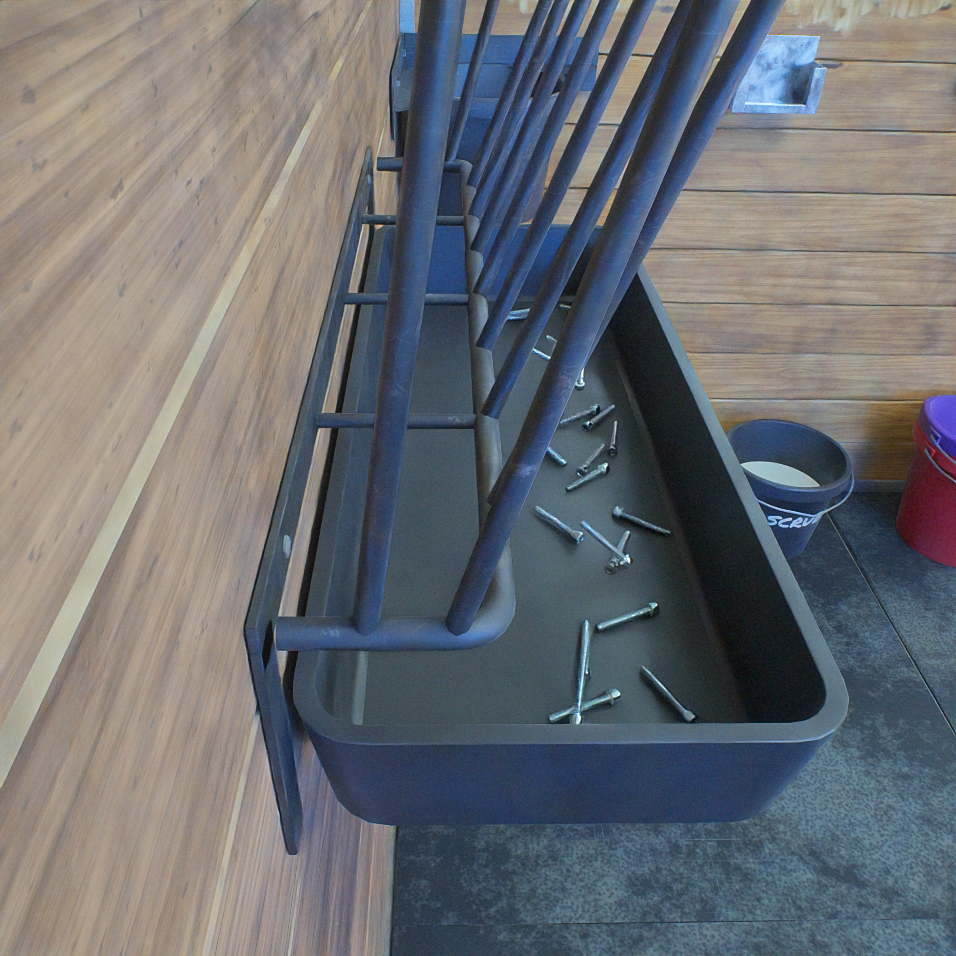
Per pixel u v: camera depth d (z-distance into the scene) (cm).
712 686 56.7
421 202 26.1
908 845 152.6
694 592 63.8
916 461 211.1
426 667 57.3
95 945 21.1
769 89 174.3
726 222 191.5
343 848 76.5
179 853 27.9
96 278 21.0
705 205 189.0
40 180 18.0
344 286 69.1
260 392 40.1
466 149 150.5
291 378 48.4
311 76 55.2
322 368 56.5
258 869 40.2
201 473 30.3
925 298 204.4
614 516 70.6
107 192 21.6
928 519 210.4
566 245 46.0
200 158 29.9
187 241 28.5
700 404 69.0
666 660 58.4
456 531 68.9
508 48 167.2
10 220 16.8
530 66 73.4
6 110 16.6
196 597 29.7
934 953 137.6
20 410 17.2
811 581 207.9
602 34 55.9
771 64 171.4
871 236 194.4
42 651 18.9
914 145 182.3
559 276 46.9
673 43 39.9
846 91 175.2
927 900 144.6
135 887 23.9
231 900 34.9
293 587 49.4
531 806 47.3
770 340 210.1
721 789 46.4
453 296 67.2
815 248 195.8
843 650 190.0
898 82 174.4
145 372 24.5
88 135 20.4
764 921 141.4
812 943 138.3
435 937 137.5
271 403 42.7
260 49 39.7
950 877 148.0
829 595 204.1
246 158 37.0
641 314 87.4
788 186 187.0
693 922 140.9
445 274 103.3
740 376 216.3
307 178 53.8
